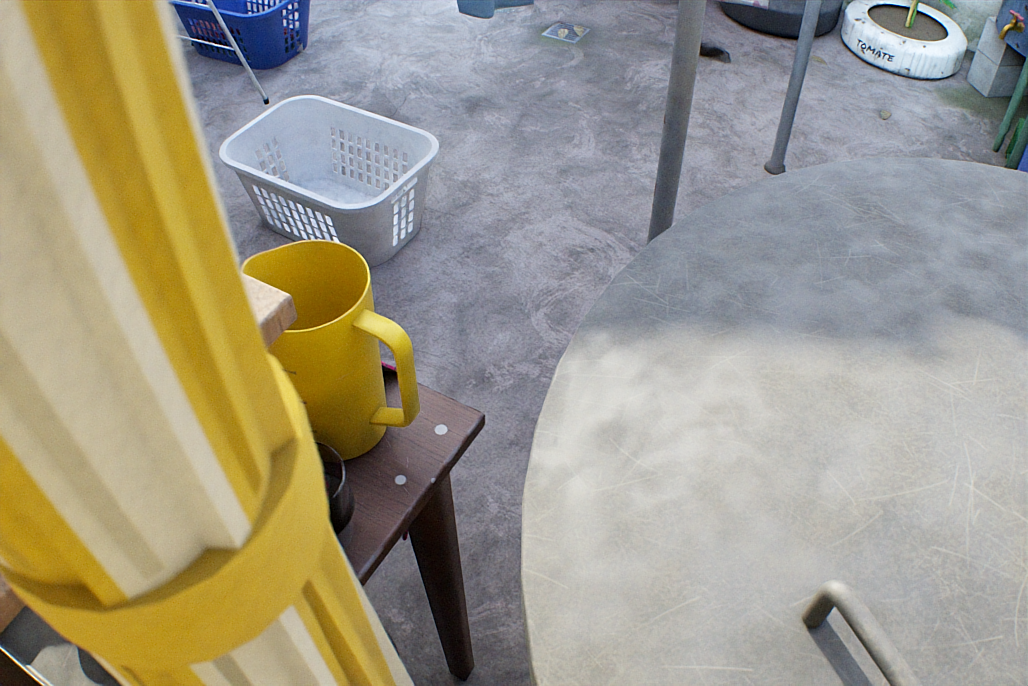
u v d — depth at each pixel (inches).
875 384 22.58
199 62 121.68
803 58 87.17
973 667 17.08
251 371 7.28
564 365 25.82
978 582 18.18
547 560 21.38
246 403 7.25
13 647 29.26
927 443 20.86
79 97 4.21
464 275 88.14
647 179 98.77
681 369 24.43
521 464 72.58
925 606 18.17
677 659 18.84
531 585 21.05
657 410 23.59
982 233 27.61
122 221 4.88
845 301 25.25
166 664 8.08
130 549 6.63
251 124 89.80
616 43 121.58
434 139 86.55
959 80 117.32
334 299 33.68
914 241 27.33
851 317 24.67
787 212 29.61
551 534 21.85
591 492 22.34
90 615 7.06
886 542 19.38
